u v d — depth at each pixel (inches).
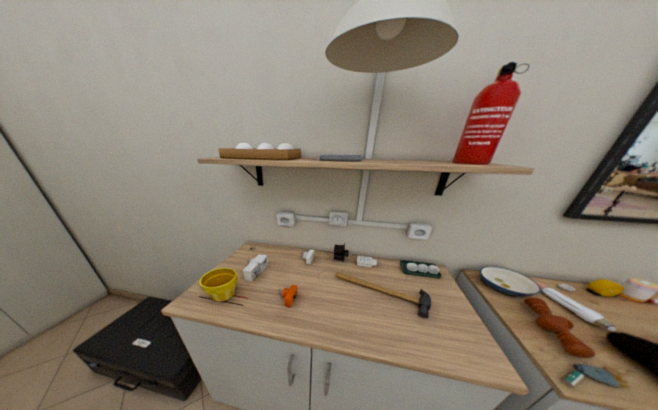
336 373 21.42
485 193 26.06
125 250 50.05
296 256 34.25
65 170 41.37
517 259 29.20
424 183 27.14
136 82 29.39
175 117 30.60
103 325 51.24
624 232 24.67
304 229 35.05
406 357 18.01
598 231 25.24
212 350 25.48
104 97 31.66
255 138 29.38
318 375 22.48
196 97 28.49
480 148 19.40
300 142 28.22
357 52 20.02
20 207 42.90
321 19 21.64
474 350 18.70
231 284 23.20
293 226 35.27
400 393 20.48
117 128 33.82
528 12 18.28
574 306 22.89
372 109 24.11
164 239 44.71
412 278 28.86
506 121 18.24
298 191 31.86
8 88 34.92
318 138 27.44
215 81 26.93
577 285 27.79
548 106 20.90
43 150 40.08
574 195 24.03
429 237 30.61
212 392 32.83
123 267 53.98
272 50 23.91
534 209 25.67
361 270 30.58
